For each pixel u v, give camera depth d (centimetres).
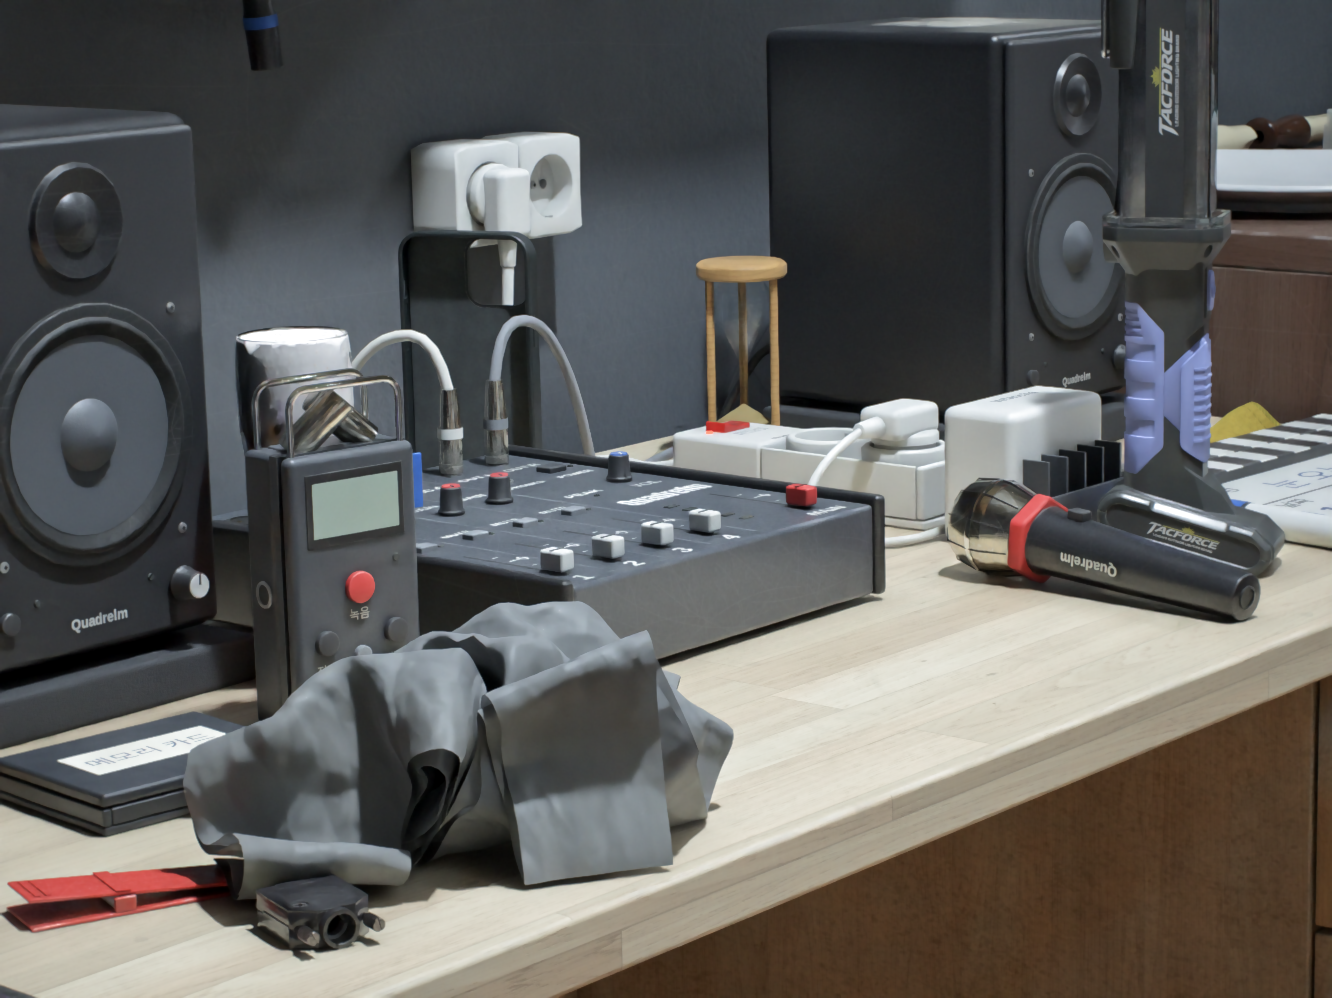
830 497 160.1
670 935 116.8
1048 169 193.3
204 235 181.0
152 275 140.5
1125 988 171.2
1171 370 162.5
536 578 142.1
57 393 137.0
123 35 174.9
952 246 193.5
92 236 137.1
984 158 190.9
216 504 183.9
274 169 184.5
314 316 188.2
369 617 138.0
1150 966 169.9
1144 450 163.8
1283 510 170.6
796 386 203.2
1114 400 203.2
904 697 141.0
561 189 199.0
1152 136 160.5
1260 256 207.9
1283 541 165.2
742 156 216.9
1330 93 277.6
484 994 109.4
